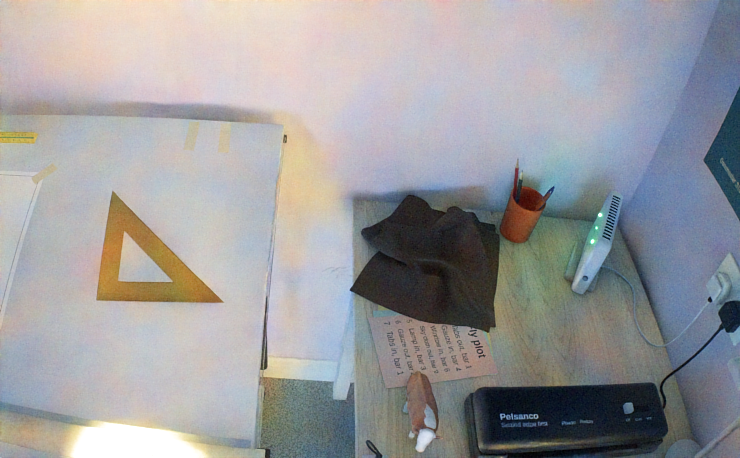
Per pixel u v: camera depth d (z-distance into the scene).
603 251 0.983
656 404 0.830
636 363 0.979
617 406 0.823
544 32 0.949
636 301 1.092
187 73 1.004
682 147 1.027
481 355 0.959
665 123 1.080
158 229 0.893
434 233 1.119
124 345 0.792
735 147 0.849
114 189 0.919
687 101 1.005
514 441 0.771
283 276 1.404
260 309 0.849
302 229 1.292
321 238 1.313
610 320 1.049
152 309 0.826
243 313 0.842
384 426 0.849
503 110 1.072
